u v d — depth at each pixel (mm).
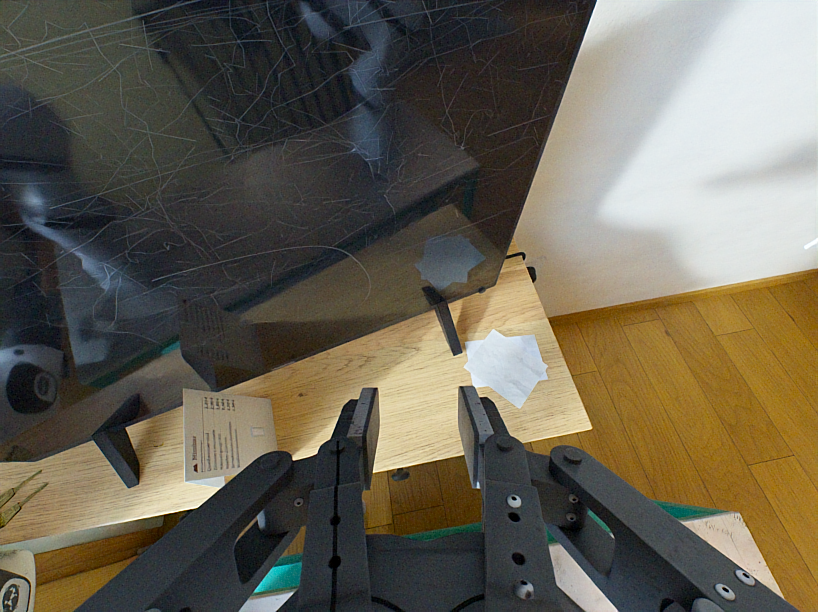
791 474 953
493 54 204
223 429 398
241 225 241
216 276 274
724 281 1143
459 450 460
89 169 174
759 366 1105
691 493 942
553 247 740
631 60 392
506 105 240
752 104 482
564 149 495
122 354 313
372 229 299
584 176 554
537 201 590
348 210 268
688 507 586
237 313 328
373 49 177
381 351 534
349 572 56
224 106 173
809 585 836
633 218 693
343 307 397
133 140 170
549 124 273
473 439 106
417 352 531
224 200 219
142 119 164
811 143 581
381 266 354
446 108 223
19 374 283
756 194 695
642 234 759
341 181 241
